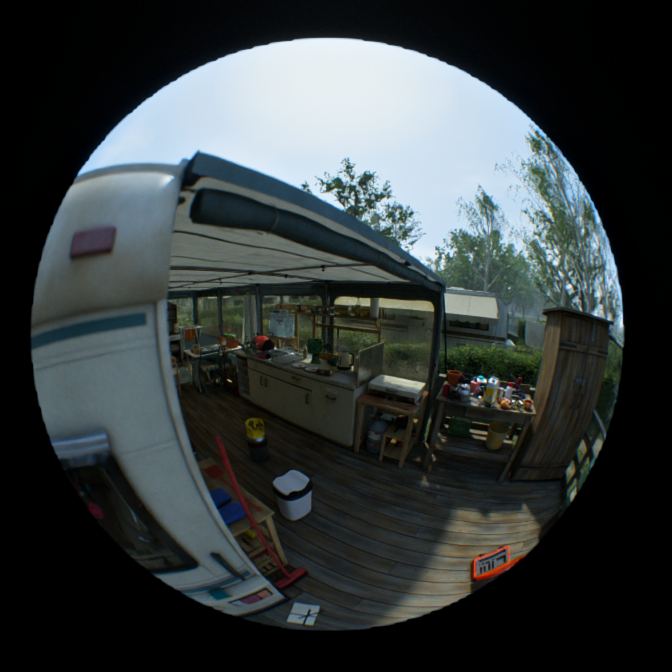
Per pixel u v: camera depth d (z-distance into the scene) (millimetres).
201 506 392
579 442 821
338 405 2469
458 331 6507
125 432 268
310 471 2140
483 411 1664
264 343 3651
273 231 528
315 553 1100
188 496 367
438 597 376
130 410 284
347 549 1142
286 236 569
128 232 207
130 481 249
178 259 1238
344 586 745
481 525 1042
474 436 2035
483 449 1768
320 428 2676
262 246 1051
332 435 2579
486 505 1266
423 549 1013
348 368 2822
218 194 369
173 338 5087
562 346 1124
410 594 535
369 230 799
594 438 504
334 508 1634
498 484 1482
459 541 965
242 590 369
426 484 1816
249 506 838
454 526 1166
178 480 354
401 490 1792
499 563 410
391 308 5969
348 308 2815
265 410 3415
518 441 1419
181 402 3343
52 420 92
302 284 3462
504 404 1542
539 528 469
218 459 2147
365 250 845
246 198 433
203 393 3820
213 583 316
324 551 1124
